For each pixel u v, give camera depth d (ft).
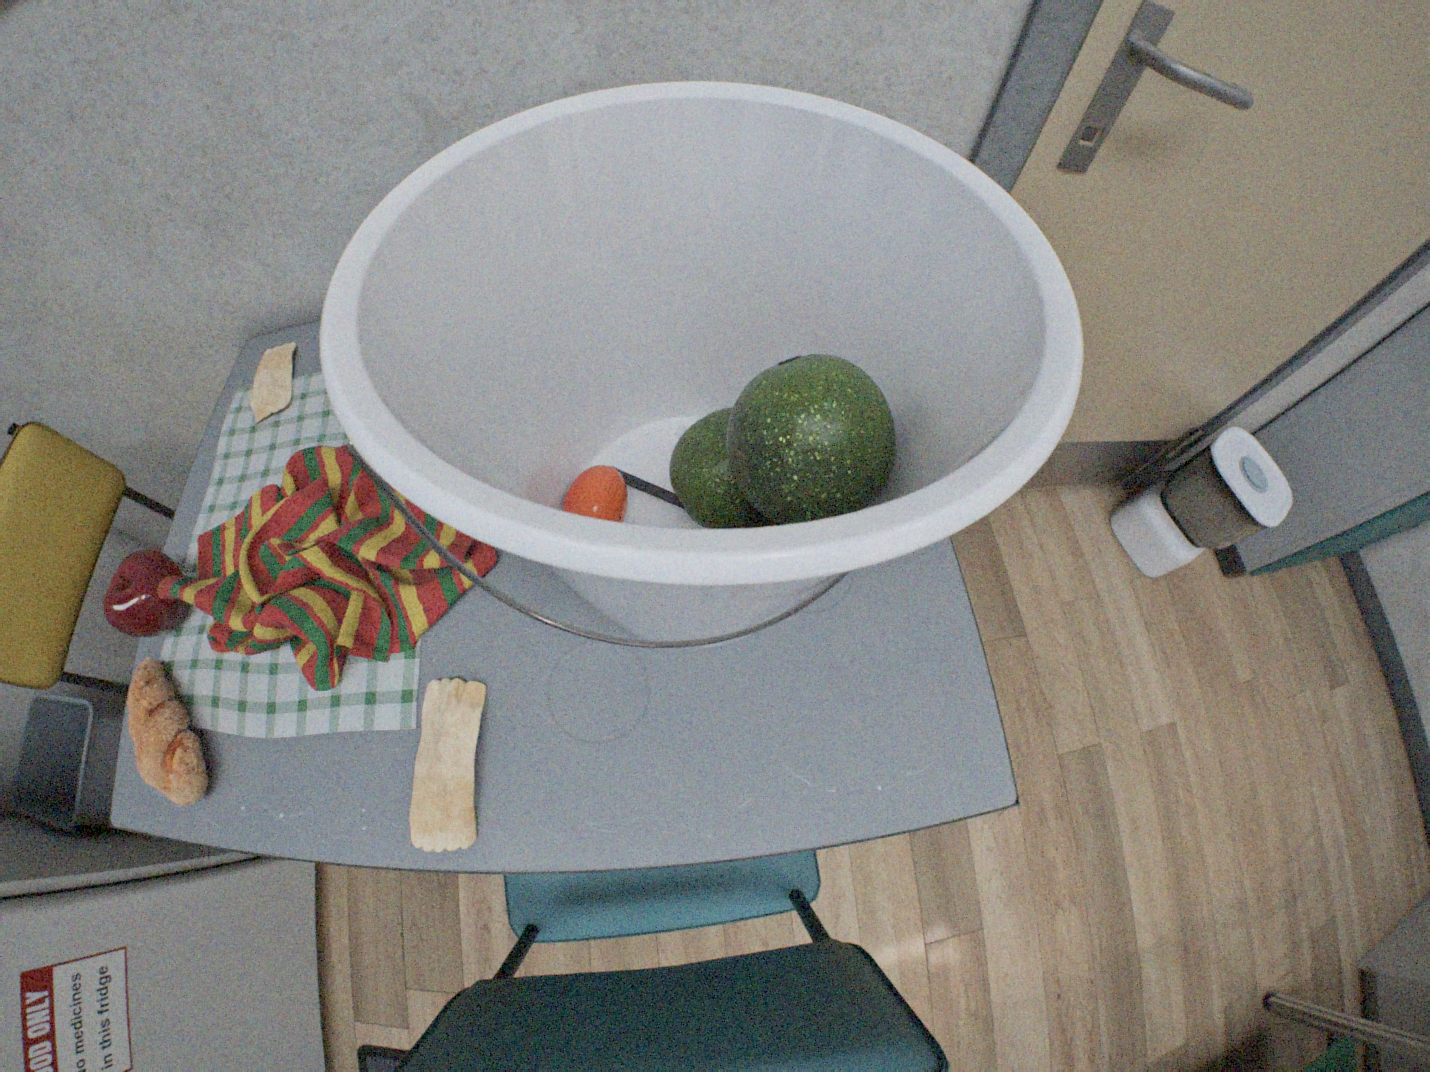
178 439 2.199
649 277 0.990
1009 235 0.513
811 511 0.782
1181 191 1.328
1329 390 2.379
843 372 0.730
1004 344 0.527
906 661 1.123
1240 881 2.486
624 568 0.322
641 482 1.287
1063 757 3.073
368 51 0.920
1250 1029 1.940
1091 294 1.896
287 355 1.583
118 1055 1.019
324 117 1.048
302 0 0.752
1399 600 2.870
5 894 0.920
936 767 1.018
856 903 2.772
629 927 1.598
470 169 0.617
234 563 1.236
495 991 1.021
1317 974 1.983
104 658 2.744
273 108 0.976
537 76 1.082
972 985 2.472
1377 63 0.612
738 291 1.018
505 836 0.978
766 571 0.319
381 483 0.425
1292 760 2.820
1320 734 2.871
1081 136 1.204
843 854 2.909
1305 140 0.974
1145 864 2.674
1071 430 3.063
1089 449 3.333
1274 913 2.311
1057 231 1.595
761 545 0.323
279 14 0.762
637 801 1.011
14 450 1.299
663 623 0.782
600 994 0.979
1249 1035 1.920
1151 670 3.291
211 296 1.486
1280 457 2.912
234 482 1.381
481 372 0.806
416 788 0.992
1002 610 3.567
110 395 1.770
